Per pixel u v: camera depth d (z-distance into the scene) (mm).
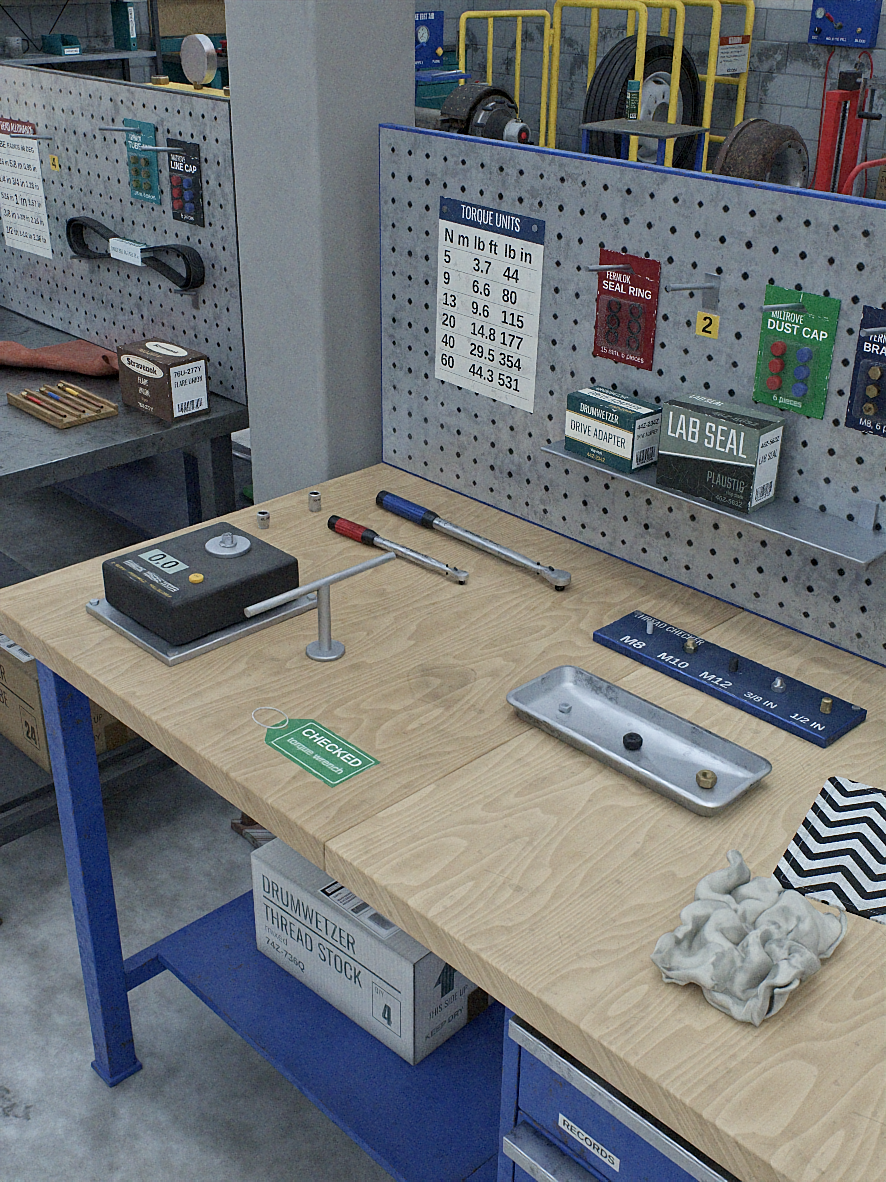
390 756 1446
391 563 1882
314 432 2227
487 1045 1965
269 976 2089
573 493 1925
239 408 2473
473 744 1469
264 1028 1991
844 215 1481
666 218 1657
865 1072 1054
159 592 1628
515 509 2026
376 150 2088
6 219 2941
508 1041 1234
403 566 1873
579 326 1817
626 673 1612
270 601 1551
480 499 2078
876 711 1540
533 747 1465
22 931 2495
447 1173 1763
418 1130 1826
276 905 2050
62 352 2777
